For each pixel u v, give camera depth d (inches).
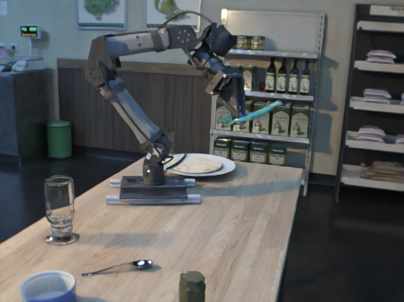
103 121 171.77
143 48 43.07
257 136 139.68
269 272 32.68
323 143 150.49
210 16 150.00
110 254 34.35
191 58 41.59
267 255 35.35
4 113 155.32
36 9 167.78
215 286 30.50
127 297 28.66
